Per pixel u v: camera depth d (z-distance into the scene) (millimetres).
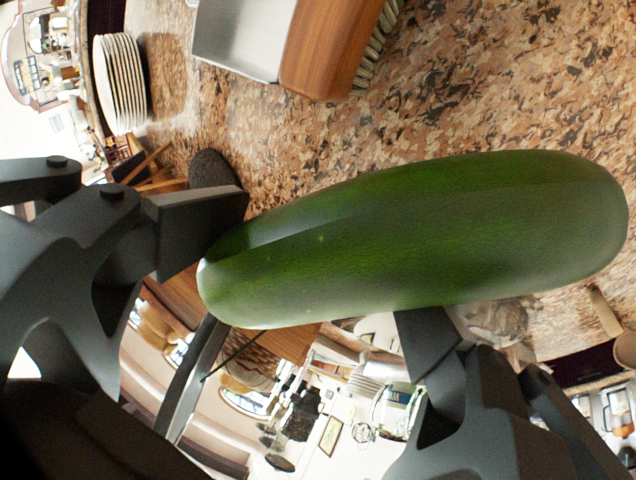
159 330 162
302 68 66
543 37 58
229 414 2569
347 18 51
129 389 1177
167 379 2188
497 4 58
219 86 141
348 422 2141
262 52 110
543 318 184
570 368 637
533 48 65
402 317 62
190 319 199
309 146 153
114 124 160
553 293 156
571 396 550
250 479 1137
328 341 517
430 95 104
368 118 125
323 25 53
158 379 2032
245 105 147
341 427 2207
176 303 197
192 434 1456
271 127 153
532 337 218
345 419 2236
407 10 76
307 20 53
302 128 145
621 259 100
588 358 575
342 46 58
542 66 68
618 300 122
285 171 178
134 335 2203
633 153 61
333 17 51
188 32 107
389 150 134
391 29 86
